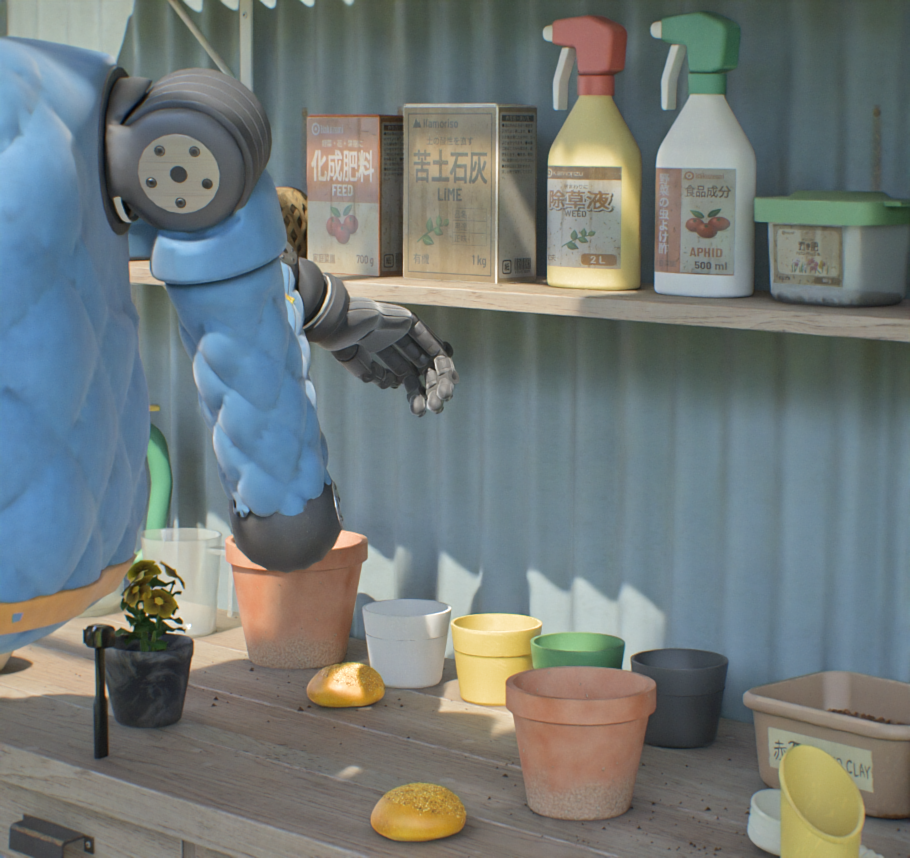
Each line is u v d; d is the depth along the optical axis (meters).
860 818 1.648
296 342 1.847
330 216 2.409
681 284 2.101
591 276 2.175
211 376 1.824
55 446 1.656
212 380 1.826
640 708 1.913
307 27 2.631
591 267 2.173
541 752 1.918
